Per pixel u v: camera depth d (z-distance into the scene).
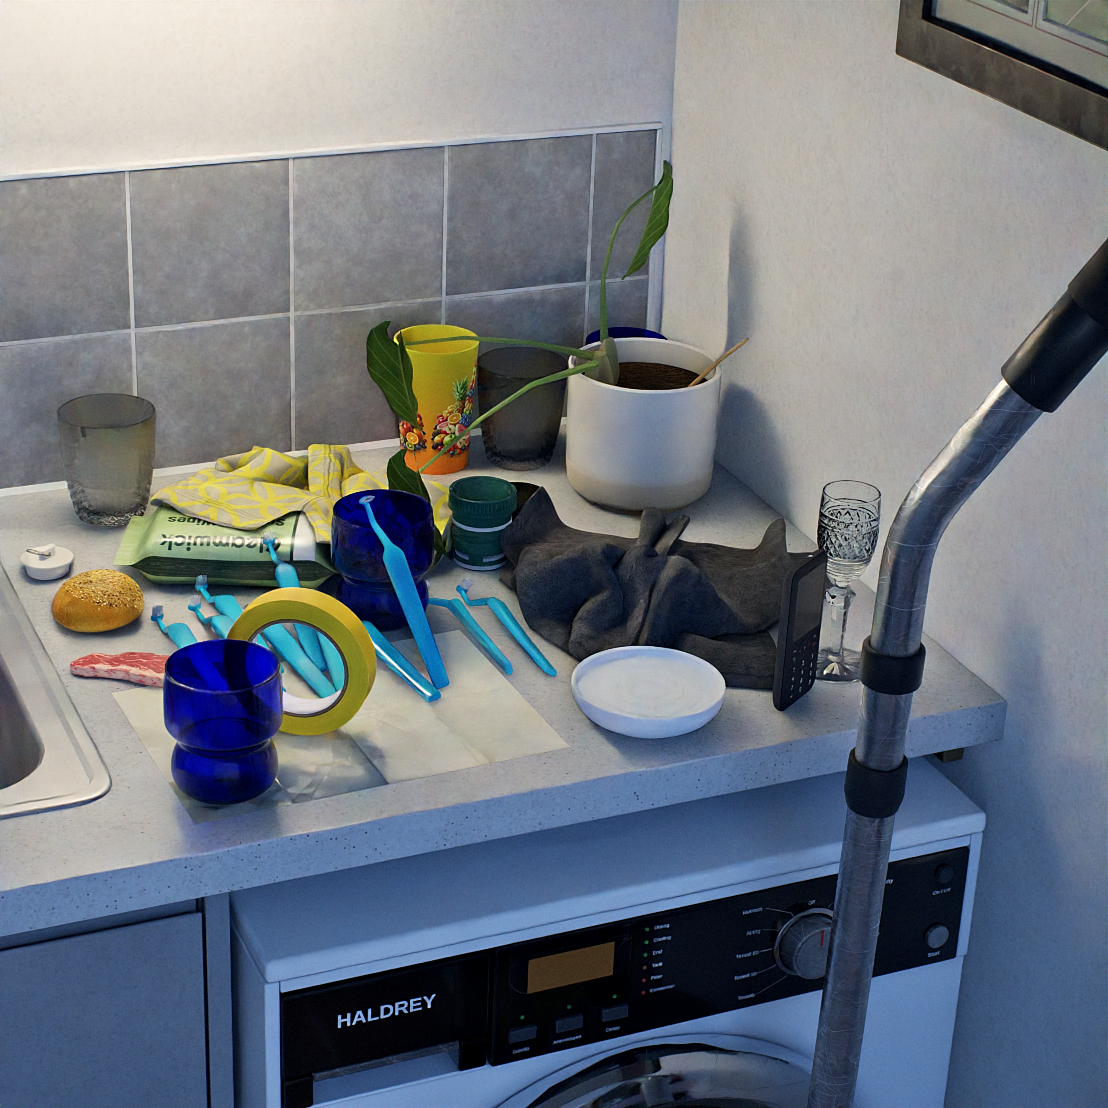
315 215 2.235
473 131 2.273
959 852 1.921
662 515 2.152
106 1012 1.734
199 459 2.289
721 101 2.252
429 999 1.764
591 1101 1.827
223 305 2.234
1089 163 1.741
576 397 2.208
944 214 1.927
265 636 1.957
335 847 1.731
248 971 1.740
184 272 2.206
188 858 1.685
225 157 2.176
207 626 1.999
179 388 2.251
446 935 1.744
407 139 2.249
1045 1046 1.960
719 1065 1.870
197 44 2.131
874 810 1.583
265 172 2.198
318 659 1.935
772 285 2.209
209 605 2.034
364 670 1.802
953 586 1.992
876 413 2.069
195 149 2.170
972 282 1.903
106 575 1.995
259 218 2.214
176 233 2.187
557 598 2.016
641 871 1.819
